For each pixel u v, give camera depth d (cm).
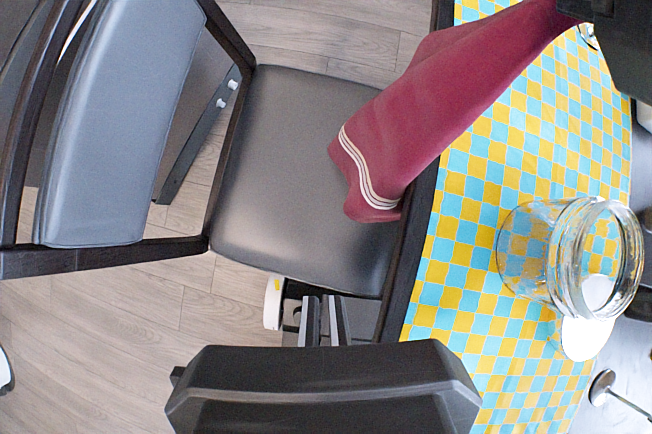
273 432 7.2
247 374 9.1
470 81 16.7
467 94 17.5
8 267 20.4
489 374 28.8
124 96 31.0
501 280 29.0
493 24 13.7
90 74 25.2
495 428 28.5
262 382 8.8
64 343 105.5
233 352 10.1
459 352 28.9
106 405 104.4
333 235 58.1
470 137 29.4
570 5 8.3
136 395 104.3
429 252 29.3
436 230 29.3
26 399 105.3
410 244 29.4
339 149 47.1
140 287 105.3
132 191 36.5
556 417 28.3
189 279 105.0
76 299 105.8
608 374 27.8
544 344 28.6
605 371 28.1
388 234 58.3
